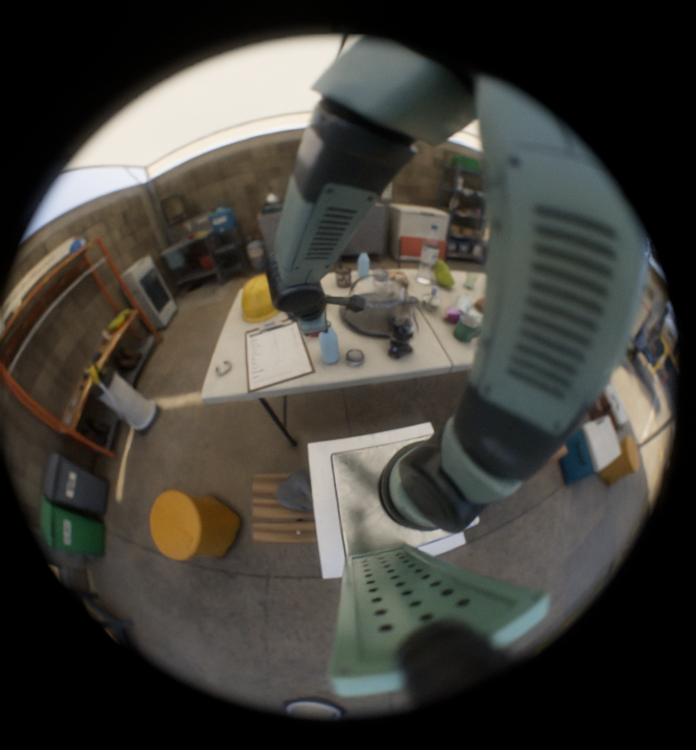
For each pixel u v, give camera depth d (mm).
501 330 71
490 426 101
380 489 329
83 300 1045
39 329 509
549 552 575
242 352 740
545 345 56
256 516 639
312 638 528
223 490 1082
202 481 1110
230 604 629
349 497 324
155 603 484
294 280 213
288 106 1072
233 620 558
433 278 1030
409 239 1335
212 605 601
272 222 2153
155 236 2070
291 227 143
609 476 609
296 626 579
